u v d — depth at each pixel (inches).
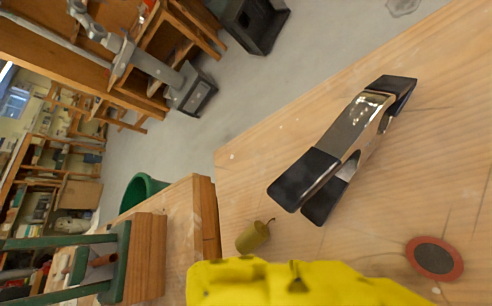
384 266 6.33
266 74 64.59
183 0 84.16
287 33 62.85
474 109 5.87
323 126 9.03
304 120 9.81
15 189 157.48
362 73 8.45
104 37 60.18
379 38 42.56
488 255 5.02
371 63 8.30
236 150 12.72
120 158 159.00
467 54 6.30
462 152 5.81
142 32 71.73
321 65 50.90
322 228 7.91
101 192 170.81
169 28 93.44
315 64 52.27
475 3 6.50
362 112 5.98
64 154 178.99
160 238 16.71
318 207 7.80
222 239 11.51
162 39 97.55
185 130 93.69
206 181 18.15
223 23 59.81
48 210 154.18
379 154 7.24
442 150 6.12
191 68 78.99
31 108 190.49
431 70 6.83
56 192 172.44
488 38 6.07
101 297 14.74
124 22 88.11
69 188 154.74
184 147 89.94
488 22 6.16
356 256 6.91
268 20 68.86
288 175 5.87
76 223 152.20
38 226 147.42
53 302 11.86
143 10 76.93
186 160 85.60
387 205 6.69
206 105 86.24
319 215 7.75
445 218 5.70
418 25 7.47
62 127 198.84
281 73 60.01
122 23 88.34
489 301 4.84
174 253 15.74
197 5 84.63
